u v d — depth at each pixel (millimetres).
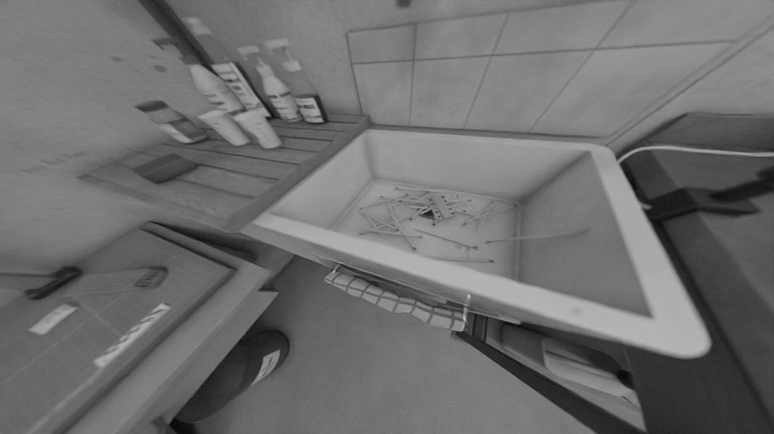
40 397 245
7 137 314
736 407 183
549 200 376
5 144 315
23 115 318
